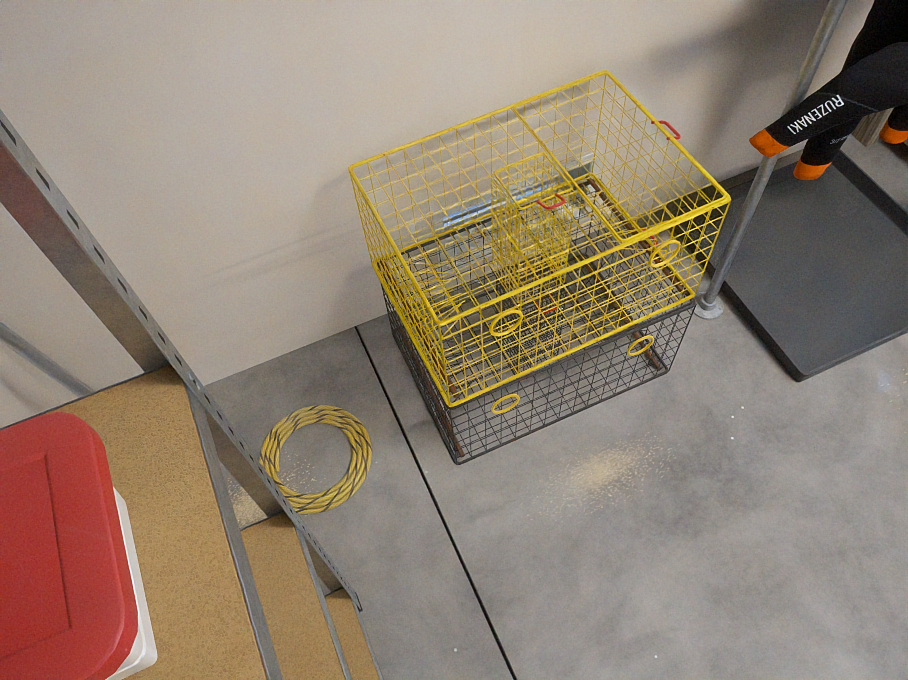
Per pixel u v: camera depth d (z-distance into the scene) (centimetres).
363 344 184.5
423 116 140.9
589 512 157.2
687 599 146.7
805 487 157.5
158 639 54.3
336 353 182.1
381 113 136.0
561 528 155.7
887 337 170.2
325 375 178.9
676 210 194.1
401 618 147.8
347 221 154.9
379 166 146.3
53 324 143.1
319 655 92.5
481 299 188.4
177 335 160.7
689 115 175.5
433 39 128.0
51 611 44.3
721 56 163.5
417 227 166.0
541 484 161.1
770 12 158.9
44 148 113.7
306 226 151.0
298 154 135.4
